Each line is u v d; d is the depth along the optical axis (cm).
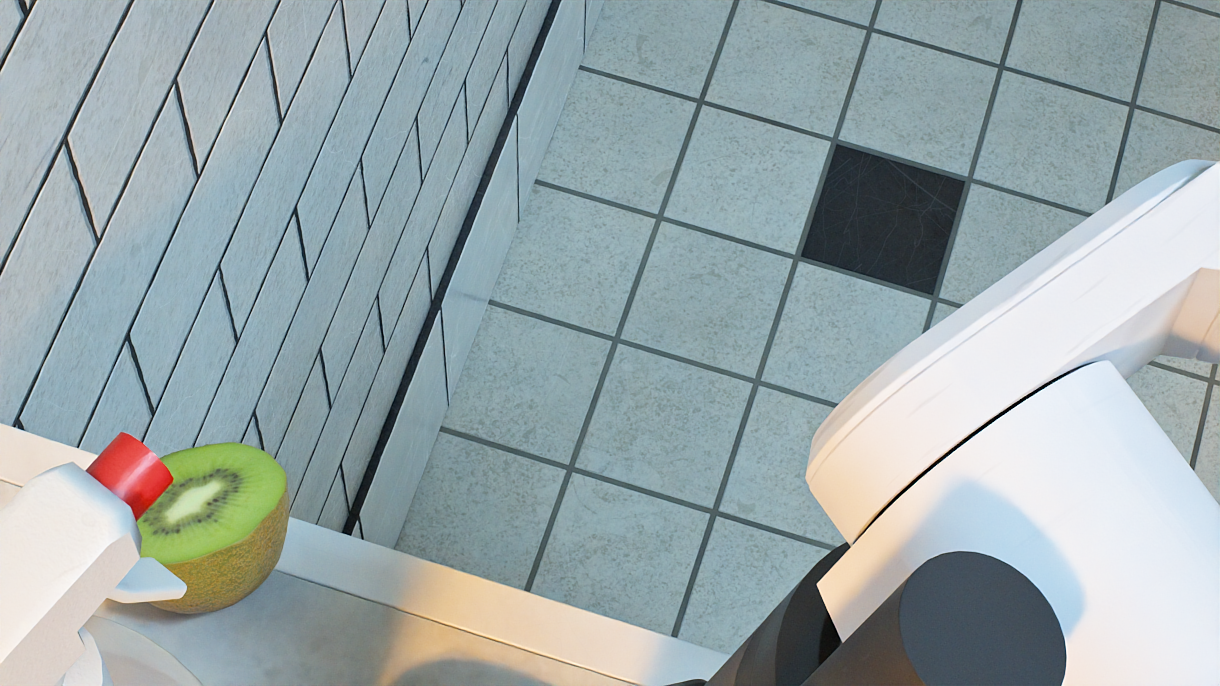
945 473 47.8
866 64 184.9
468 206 160.7
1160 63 185.7
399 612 75.9
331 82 117.9
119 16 86.6
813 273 176.9
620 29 185.7
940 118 182.9
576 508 168.4
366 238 134.7
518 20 158.9
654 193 179.5
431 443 168.9
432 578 76.4
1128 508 47.2
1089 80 184.8
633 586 166.0
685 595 165.9
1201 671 46.1
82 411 95.3
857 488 49.1
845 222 178.8
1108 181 180.9
